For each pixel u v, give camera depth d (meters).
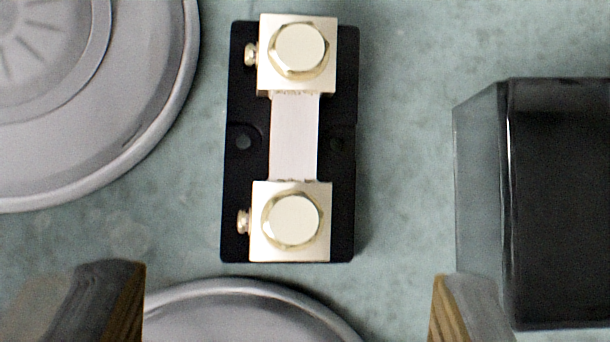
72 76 0.365
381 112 0.420
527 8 0.439
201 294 0.387
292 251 0.370
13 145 0.363
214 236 0.399
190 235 0.398
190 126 0.403
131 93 0.377
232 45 0.396
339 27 0.406
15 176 0.368
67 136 0.368
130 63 0.375
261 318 0.378
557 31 0.440
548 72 0.437
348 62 0.405
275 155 0.378
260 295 0.391
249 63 0.385
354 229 0.411
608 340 0.427
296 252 0.372
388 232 0.414
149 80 0.381
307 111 0.383
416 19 0.428
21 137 0.363
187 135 0.402
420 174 0.420
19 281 0.383
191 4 0.401
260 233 0.371
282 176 0.378
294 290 0.400
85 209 0.391
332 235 0.395
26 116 0.361
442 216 0.419
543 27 0.439
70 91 0.365
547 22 0.440
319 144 0.398
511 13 0.437
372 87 0.420
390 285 0.411
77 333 0.199
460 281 0.241
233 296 0.386
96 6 0.370
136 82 0.377
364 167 0.415
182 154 0.401
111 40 0.371
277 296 0.392
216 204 0.401
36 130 0.363
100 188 0.393
